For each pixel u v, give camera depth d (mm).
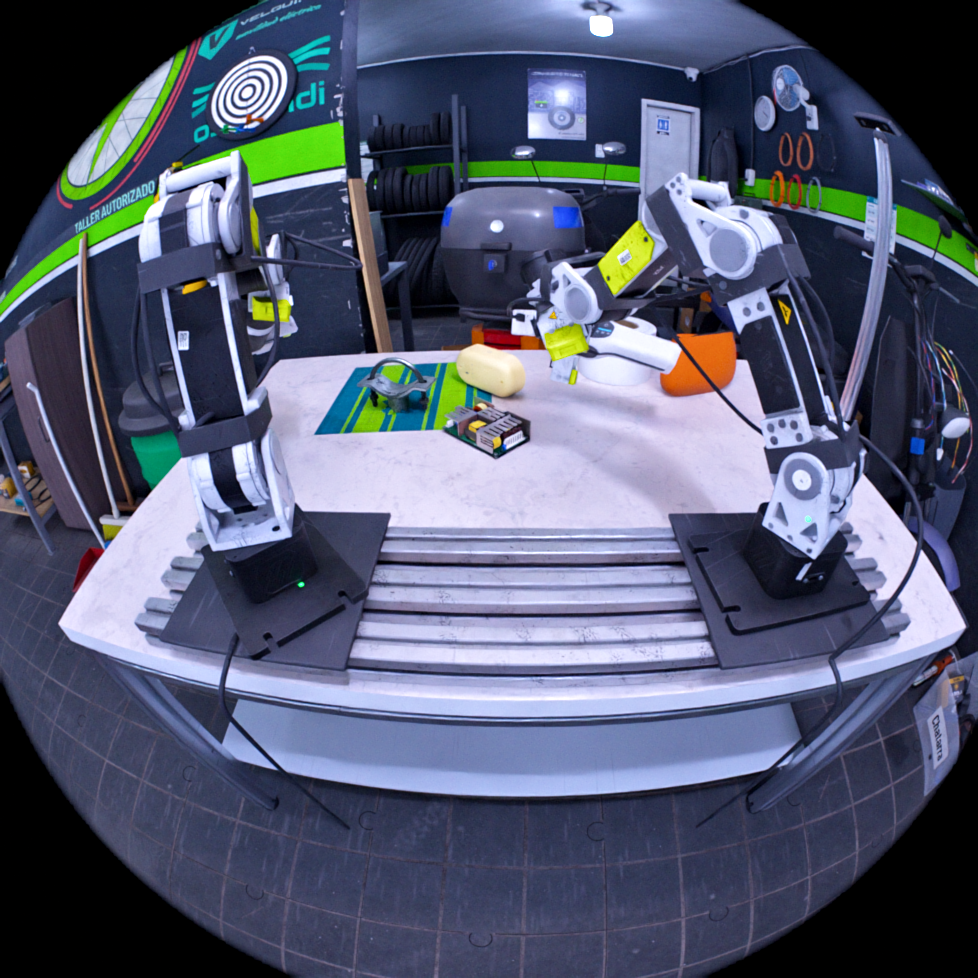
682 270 368
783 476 353
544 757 764
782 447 349
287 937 541
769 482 635
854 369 607
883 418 993
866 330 557
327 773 724
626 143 3236
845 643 312
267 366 393
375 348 1507
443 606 427
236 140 988
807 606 377
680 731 786
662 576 442
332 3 718
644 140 3193
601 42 2388
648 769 728
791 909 517
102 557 508
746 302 338
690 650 369
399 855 771
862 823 655
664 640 386
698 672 378
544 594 429
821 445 318
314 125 989
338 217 1158
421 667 375
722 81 2408
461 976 520
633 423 779
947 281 1008
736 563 430
